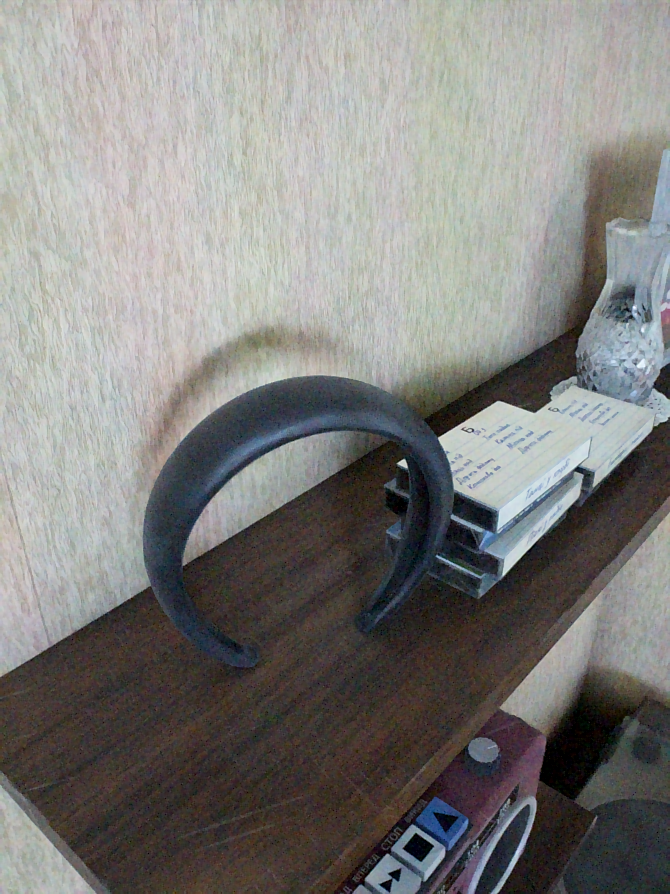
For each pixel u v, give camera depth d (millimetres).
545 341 785
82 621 439
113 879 311
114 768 358
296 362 507
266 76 412
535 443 479
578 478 507
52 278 357
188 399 446
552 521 488
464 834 570
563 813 772
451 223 590
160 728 378
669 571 1175
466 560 456
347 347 542
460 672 408
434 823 566
